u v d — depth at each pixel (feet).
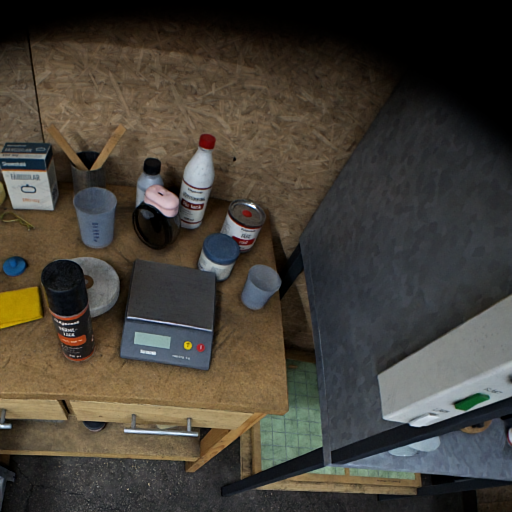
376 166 1.552
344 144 1.695
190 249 2.170
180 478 4.996
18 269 1.924
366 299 1.845
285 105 1.489
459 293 1.195
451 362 1.016
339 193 1.968
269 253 2.281
